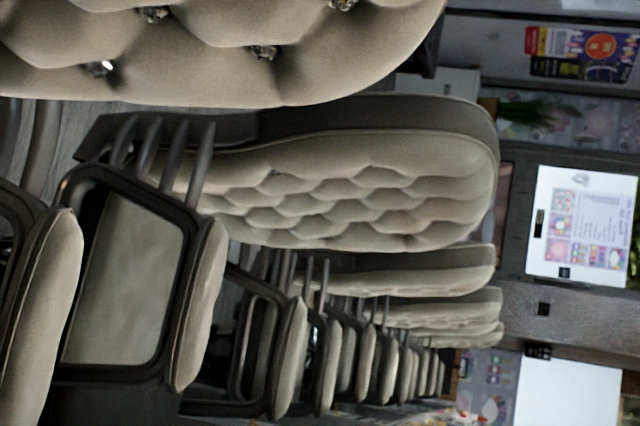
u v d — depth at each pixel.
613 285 5.473
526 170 5.736
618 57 5.167
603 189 5.614
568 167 5.693
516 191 5.722
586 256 5.548
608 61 5.254
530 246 5.643
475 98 5.539
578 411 5.360
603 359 5.349
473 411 5.503
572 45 5.113
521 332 5.351
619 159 5.586
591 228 5.579
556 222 5.638
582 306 5.301
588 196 5.626
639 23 4.642
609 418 5.311
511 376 5.496
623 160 5.586
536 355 5.363
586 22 4.747
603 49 5.090
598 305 5.281
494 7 4.795
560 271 5.565
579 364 5.418
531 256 5.628
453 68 5.590
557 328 5.307
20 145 1.757
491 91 5.927
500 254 5.676
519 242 5.646
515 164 5.762
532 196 5.691
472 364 5.567
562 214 5.640
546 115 5.804
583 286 5.433
